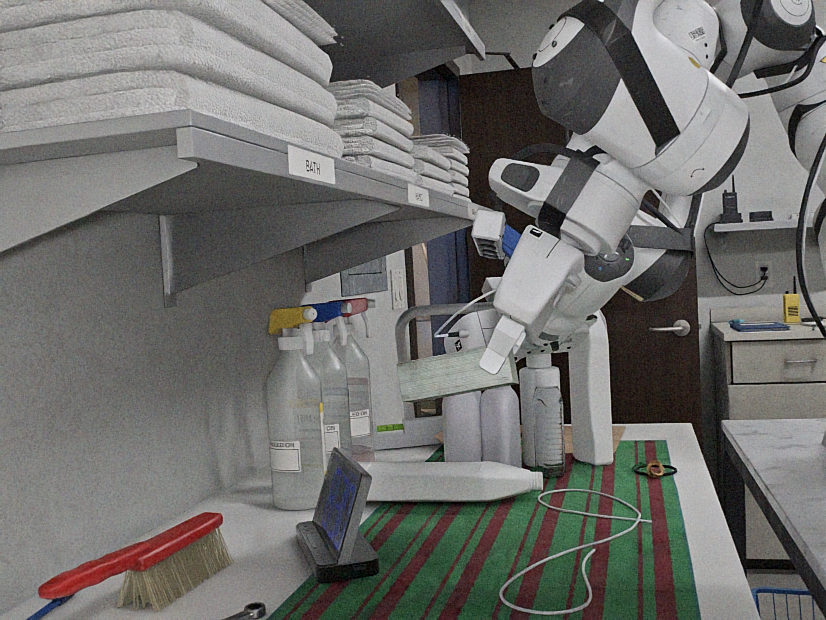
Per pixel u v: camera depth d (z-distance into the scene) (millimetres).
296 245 1169
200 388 1310
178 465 1236
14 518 901
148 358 1172
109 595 887
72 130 554
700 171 627
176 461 1231
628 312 3236
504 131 3320
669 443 1464
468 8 3774
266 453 1533
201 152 542
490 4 3747
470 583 869
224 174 788
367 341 2142
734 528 1419
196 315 1308
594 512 1087
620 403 3266
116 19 591
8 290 909
